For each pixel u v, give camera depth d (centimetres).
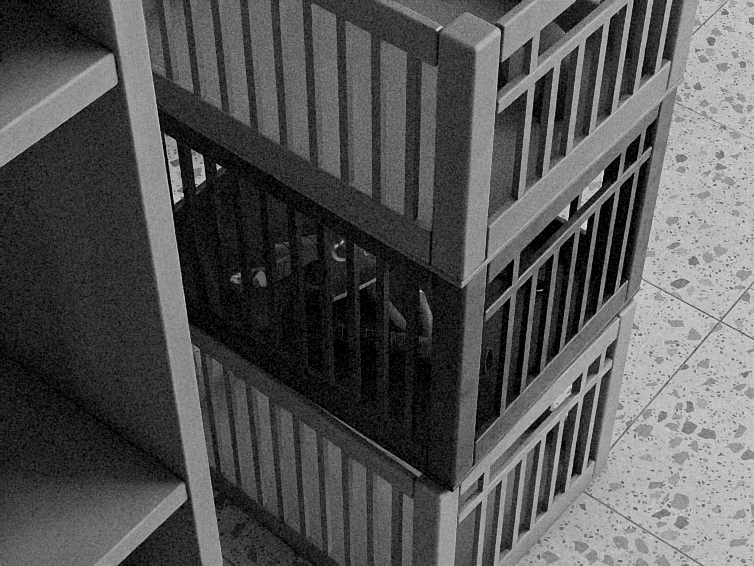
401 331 140.4
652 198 136.0
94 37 80.4
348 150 109.4
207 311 140.0
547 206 115.4
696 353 176.0
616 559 157.7
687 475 164.6
